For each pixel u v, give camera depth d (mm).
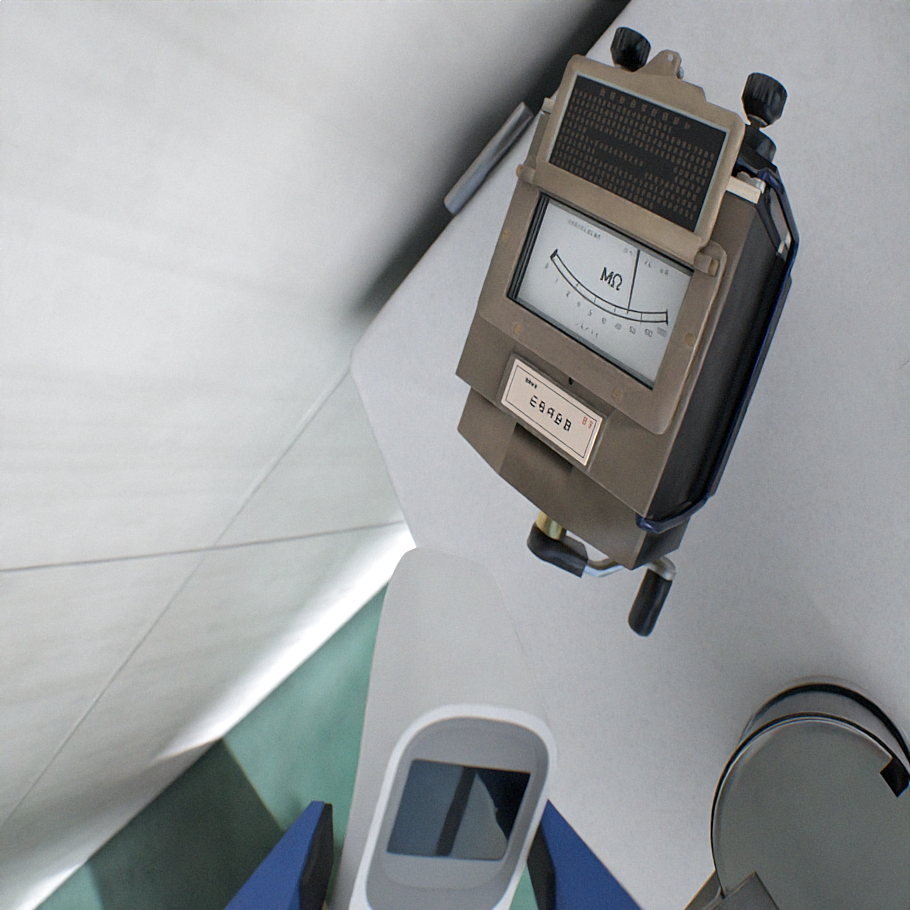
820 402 308
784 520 312
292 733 1345
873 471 290
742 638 318
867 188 303
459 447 430
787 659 304
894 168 295
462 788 115
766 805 251
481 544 414
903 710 270
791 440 314
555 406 261
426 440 446
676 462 250
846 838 232
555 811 133
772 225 257
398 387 465
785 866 243
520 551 397
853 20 311
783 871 243
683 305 232
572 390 260
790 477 313
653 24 378
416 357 458
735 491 328
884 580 282
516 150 428
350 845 115
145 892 1671
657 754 336
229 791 1462
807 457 309
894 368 289
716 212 225
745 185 227
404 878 114
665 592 308
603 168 252
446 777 114
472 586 143
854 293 303
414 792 112
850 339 302
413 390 457
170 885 1595
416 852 114
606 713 355
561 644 375
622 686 352
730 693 318
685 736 328
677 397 231
